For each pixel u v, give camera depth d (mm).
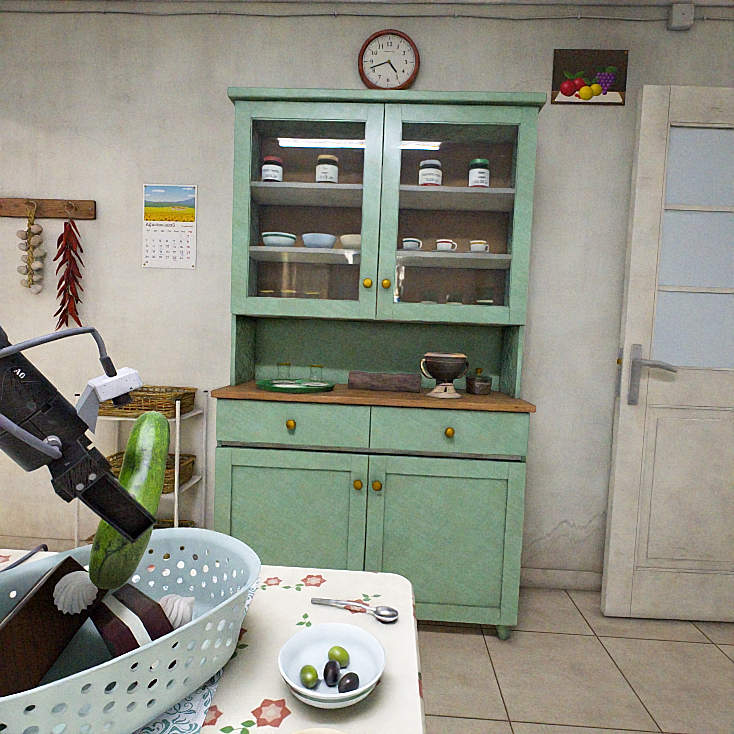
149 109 2023
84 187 2056
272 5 1974
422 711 416
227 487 1672
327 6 1964
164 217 2043
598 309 1986
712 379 1791
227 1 1978
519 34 1936
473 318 1716
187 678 435
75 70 2027
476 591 1661
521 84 1947
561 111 1946
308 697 392
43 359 2110
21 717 308
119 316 2083
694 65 1912
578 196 1963
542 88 1944
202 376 2081
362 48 1937
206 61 2000
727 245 1778
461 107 1674
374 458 1642
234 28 1987
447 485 1644
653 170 1747
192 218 2038
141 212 2051
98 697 338
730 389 1793
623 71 1922
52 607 415
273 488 1673
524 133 1670
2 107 2051
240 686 434
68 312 2036
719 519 1825
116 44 2013
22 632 388
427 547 1660
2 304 2104
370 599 586
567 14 1923
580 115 1943
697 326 1797
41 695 312
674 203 1770
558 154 1957
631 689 1475
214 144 2019
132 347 2088
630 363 1787
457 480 1641
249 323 1948
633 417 1803
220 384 2080
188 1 1988
